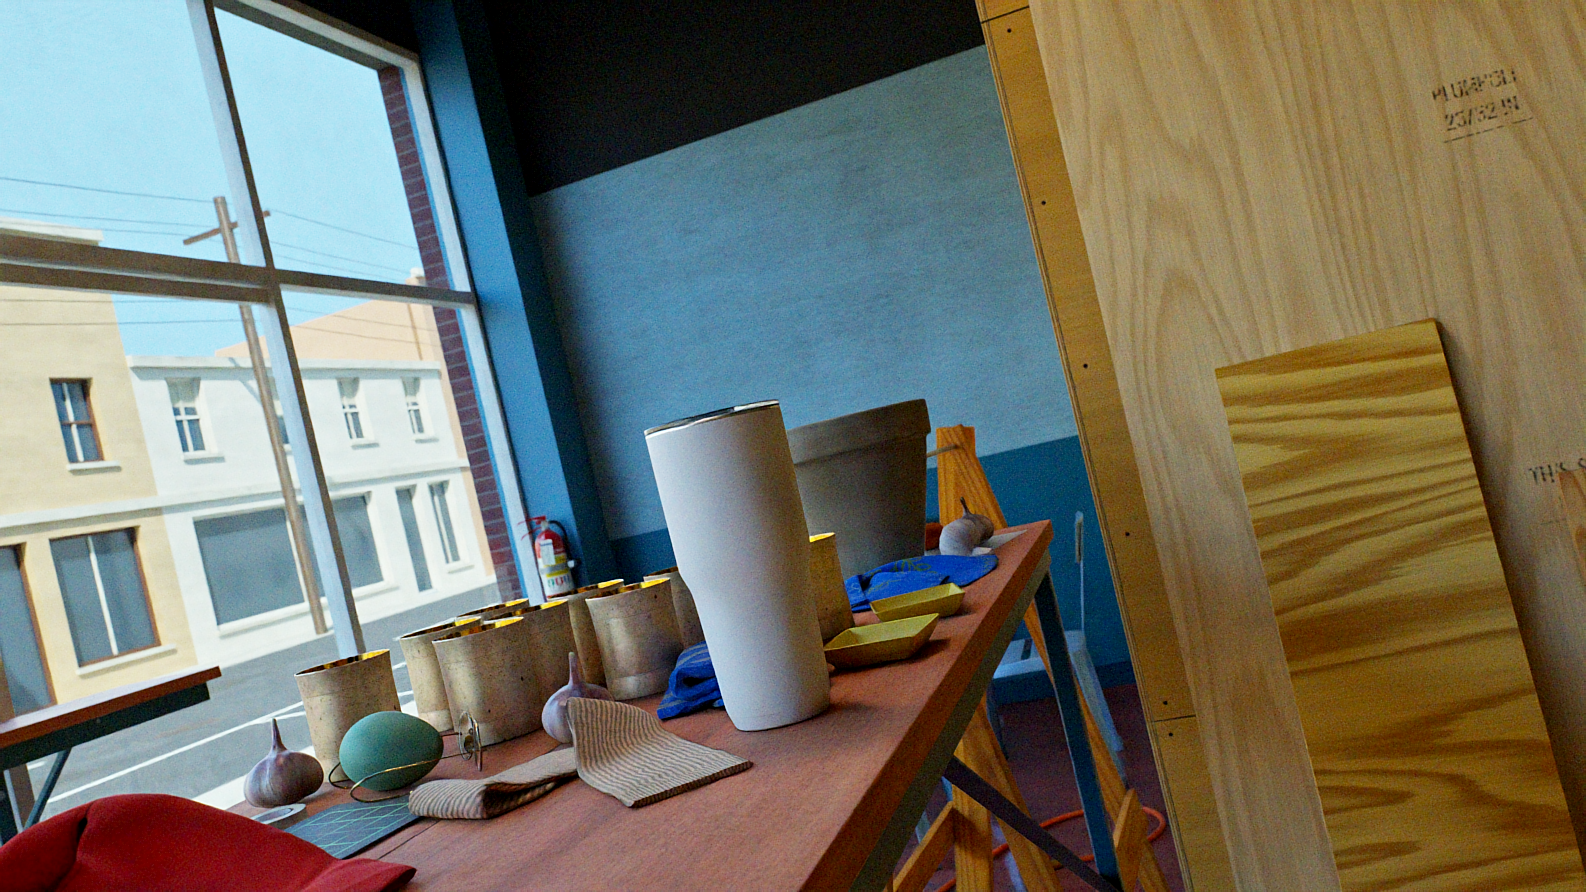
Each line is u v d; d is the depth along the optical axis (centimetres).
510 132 563.1
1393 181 176.7
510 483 542.7
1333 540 175.8
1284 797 182.0
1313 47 180.0
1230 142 183.8
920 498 158.1
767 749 75.2
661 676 105.7
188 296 381.0
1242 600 183.7
